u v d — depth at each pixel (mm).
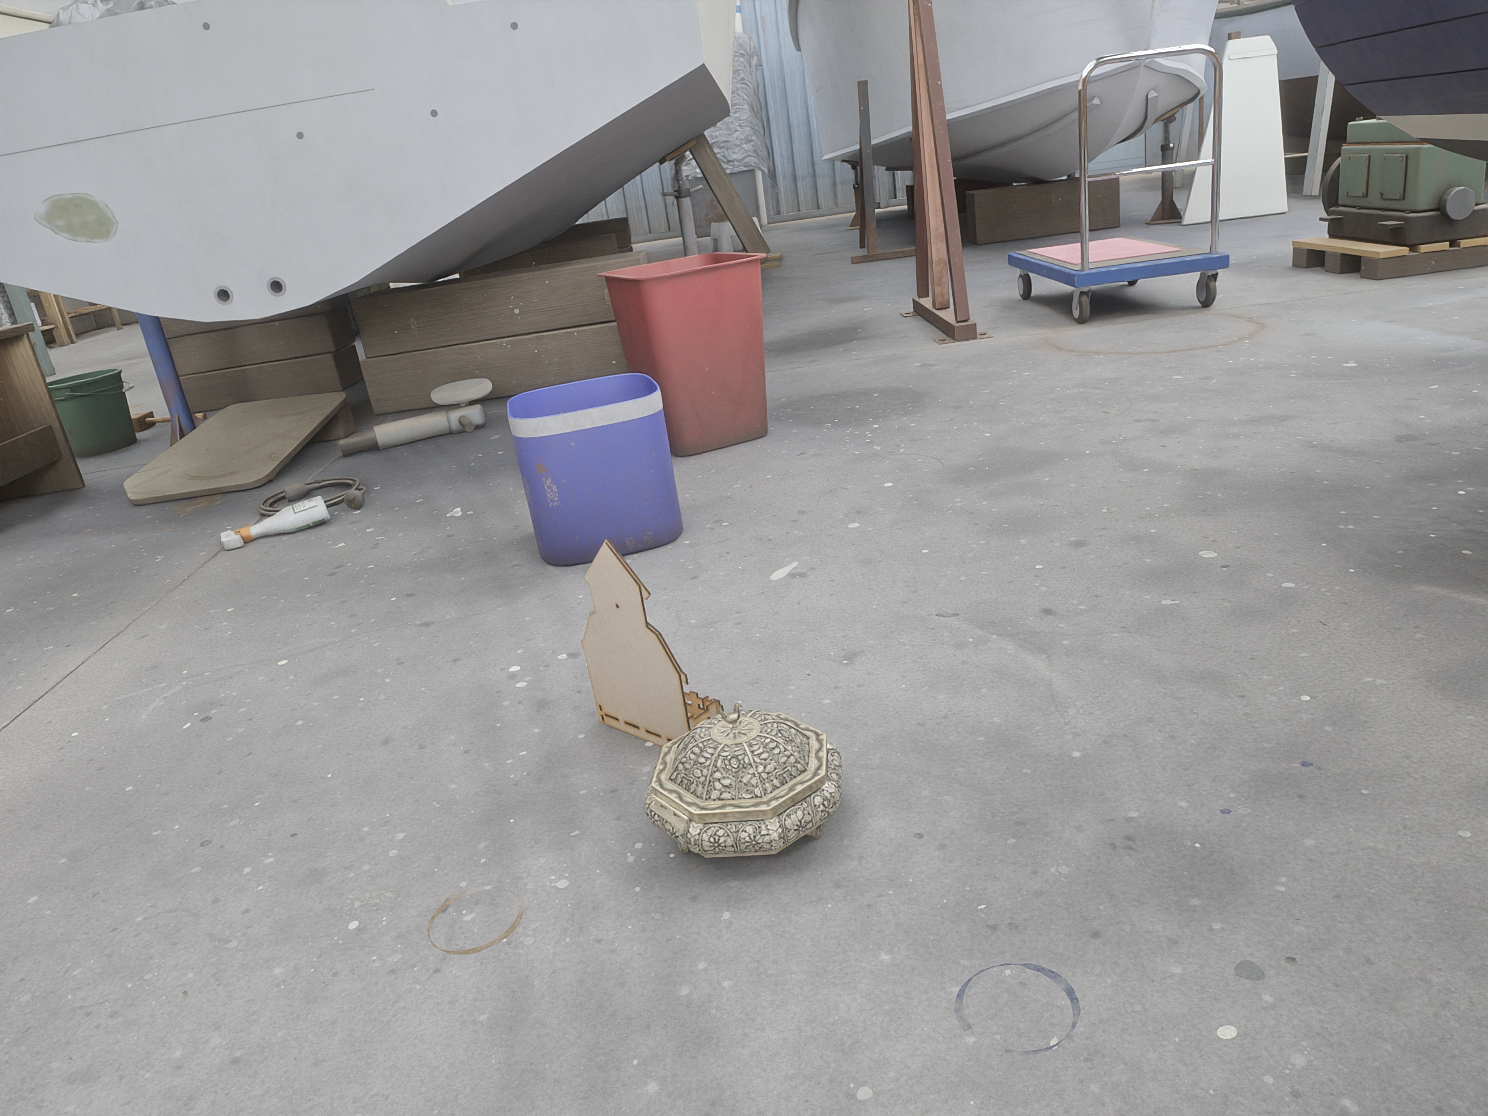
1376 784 918
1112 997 740
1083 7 3945
